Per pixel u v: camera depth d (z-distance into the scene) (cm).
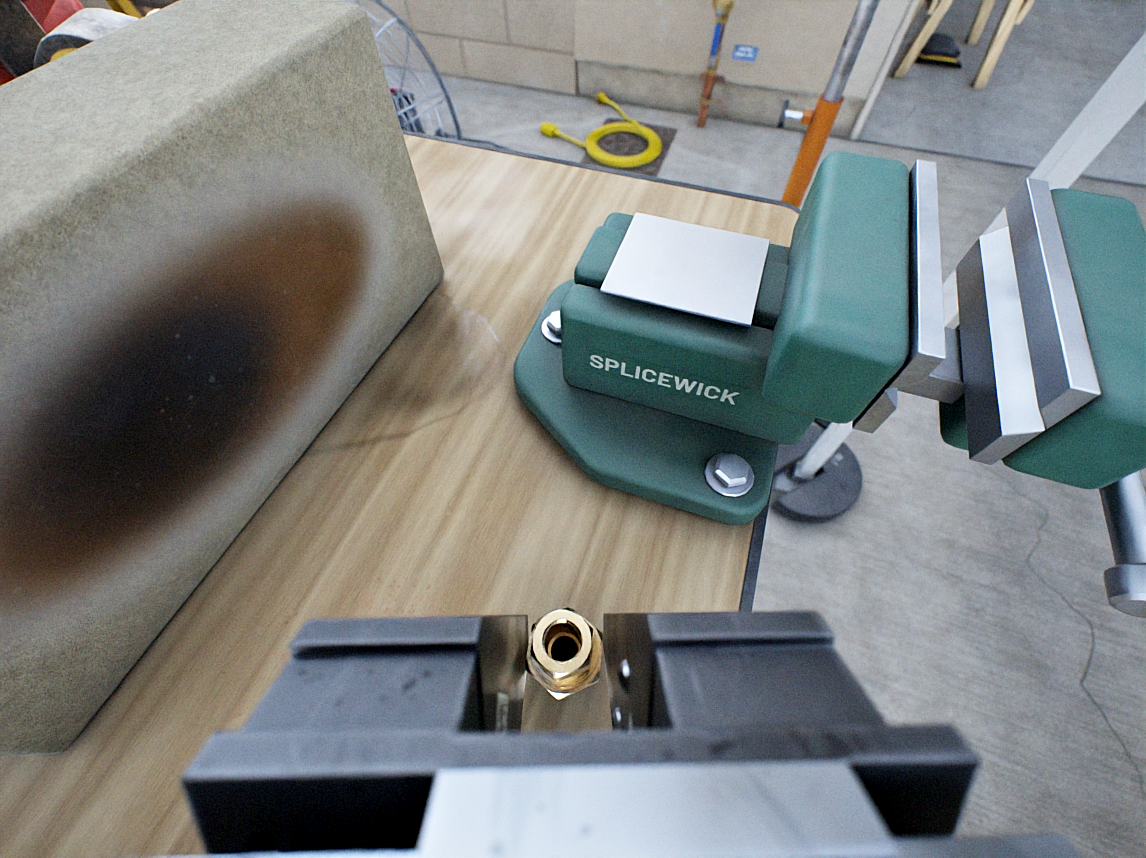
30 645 13.0
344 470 20.0
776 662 6.5
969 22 216.2
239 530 18.3
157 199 12.4
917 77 190.4
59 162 11.4
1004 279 15.5
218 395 15.7
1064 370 11.4
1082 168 44.3
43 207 10.6
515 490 19.4
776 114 170.4
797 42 152.3
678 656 6.6
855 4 141.0
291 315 17.3
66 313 11.4
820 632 6.7
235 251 14.7
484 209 29.0
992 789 73.5
